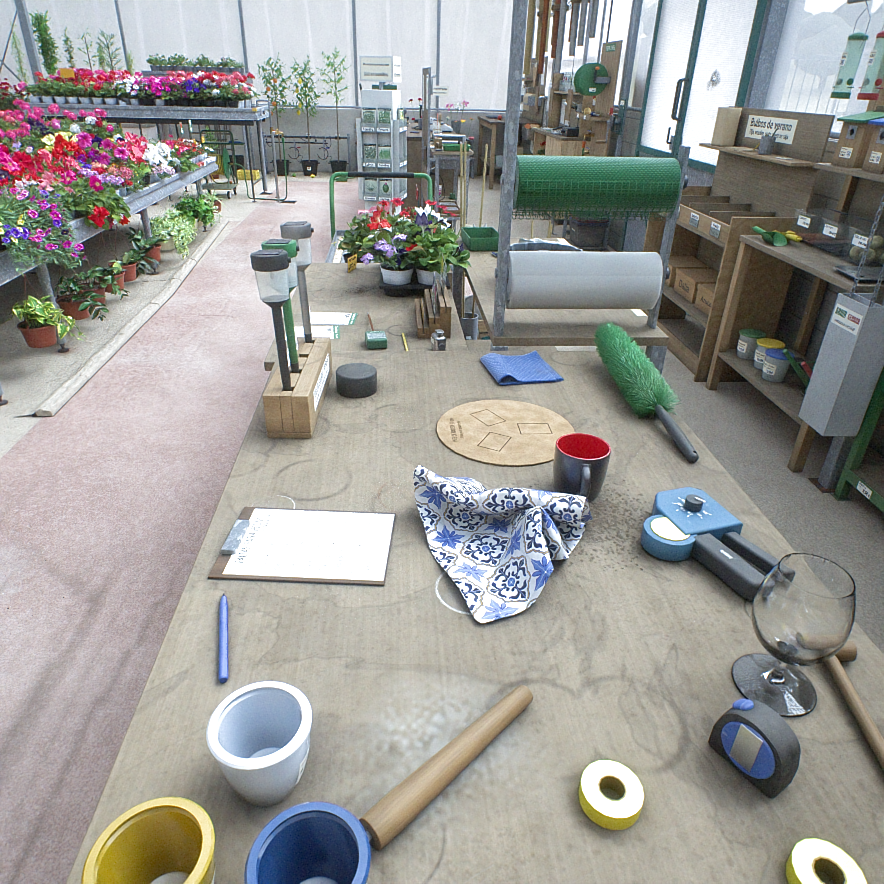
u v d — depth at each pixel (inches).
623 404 52.71
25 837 54.51
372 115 141.10
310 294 83.76
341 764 24.59
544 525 34.13
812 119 123.22
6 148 169.89
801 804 23.64
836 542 92.58
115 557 86.05
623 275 63.53
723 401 133.03
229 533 35.94
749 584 32.30
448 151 219.53
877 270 98.72
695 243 168.97
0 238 127.60
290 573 33.65
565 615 31.73
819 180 130.56
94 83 302.37
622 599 32.81
